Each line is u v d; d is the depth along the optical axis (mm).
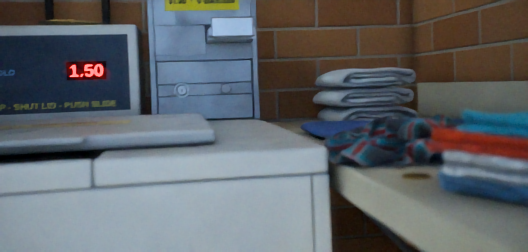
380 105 1155
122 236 604
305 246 632
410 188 485
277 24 1404
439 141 461
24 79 1113
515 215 385
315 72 1420
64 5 1333
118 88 1137
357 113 1143
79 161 598
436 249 399
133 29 1141
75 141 644
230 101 1170
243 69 1173
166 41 1150
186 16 1155
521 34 1010
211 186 617
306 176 632
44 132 742
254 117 1179
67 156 1093
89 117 1087
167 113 1152
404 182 513
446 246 384
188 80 1157
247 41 1159
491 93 1079
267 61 1402
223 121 1131
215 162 617
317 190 634
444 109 1267
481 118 447
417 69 1438
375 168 598
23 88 1113
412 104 1456
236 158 620
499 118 432
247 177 627
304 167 631
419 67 1426
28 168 590
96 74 1131
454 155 441
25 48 1112
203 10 1160
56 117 1122
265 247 626
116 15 1350
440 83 1282
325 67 1423
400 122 678
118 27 1137
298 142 690
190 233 614
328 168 680
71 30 1124
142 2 1358
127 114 1141
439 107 1291
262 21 1399
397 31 1448
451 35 1257
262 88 1401
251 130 890
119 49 1137
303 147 636
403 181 518
